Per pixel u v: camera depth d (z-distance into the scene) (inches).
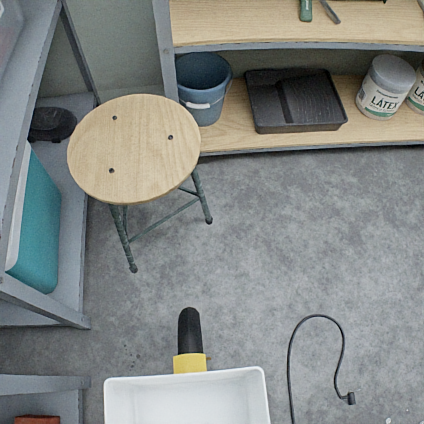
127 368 37.71
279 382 36.98
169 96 36.00
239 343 38.97
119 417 16.50
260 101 49.58
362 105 48.06
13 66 30.00
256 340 39.10
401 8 33.58
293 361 37.97
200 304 41.00
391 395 35.83
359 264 42.95
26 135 27.41
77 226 41.16
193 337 25.80
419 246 43.89
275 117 48.24
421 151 50.88
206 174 48.86
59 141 46.50
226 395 19.50
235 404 19.26
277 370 37.57
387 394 35.90
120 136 29.48
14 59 30.47
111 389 16.23
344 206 46.60
